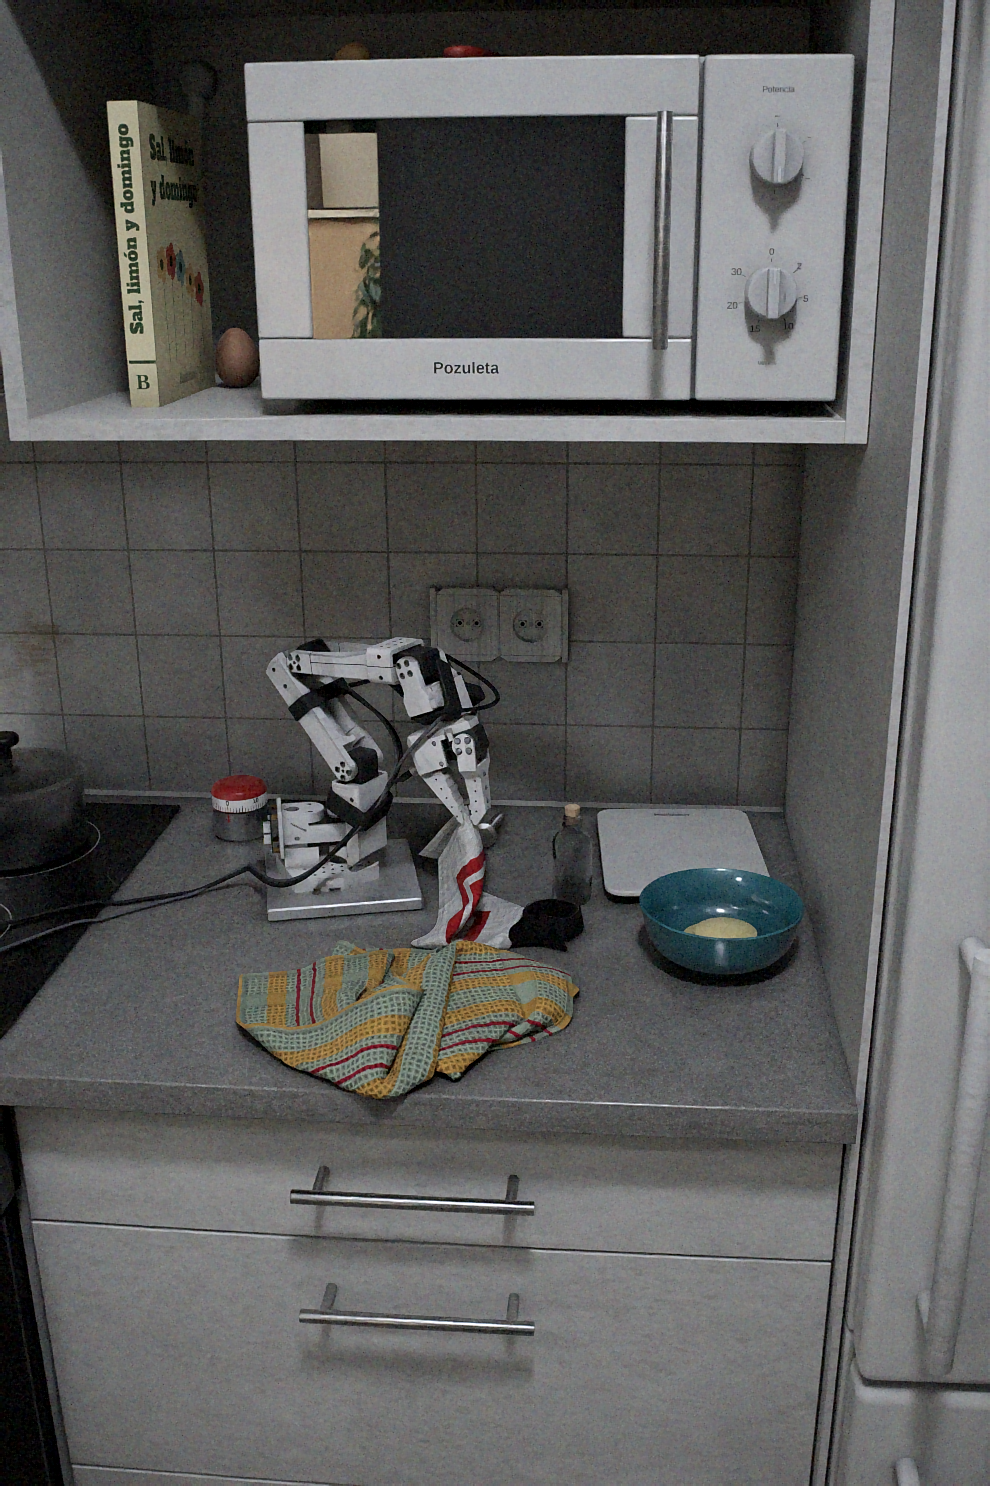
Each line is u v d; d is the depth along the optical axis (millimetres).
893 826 1044
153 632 1669
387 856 1532
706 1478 1290
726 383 1128
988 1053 943
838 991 1225
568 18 1406
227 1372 1294
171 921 1419
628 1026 1226
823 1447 1244
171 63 1449
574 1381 1264
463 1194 1206
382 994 1166
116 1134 1216
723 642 1616
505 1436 1292
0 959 1332
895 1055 1024
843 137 1060
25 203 1159
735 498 1562
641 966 1326
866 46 1041
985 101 812
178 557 1637
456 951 1259
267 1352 1282
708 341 1118
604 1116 1122
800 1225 1188
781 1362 1238
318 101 1083
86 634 1677
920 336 931
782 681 1625
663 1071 1160
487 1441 1296
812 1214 1184
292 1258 1244
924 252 919
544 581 1610
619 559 1595
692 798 1682
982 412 866
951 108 884
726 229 1089
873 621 1093
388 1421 1298
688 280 1104
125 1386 1311
